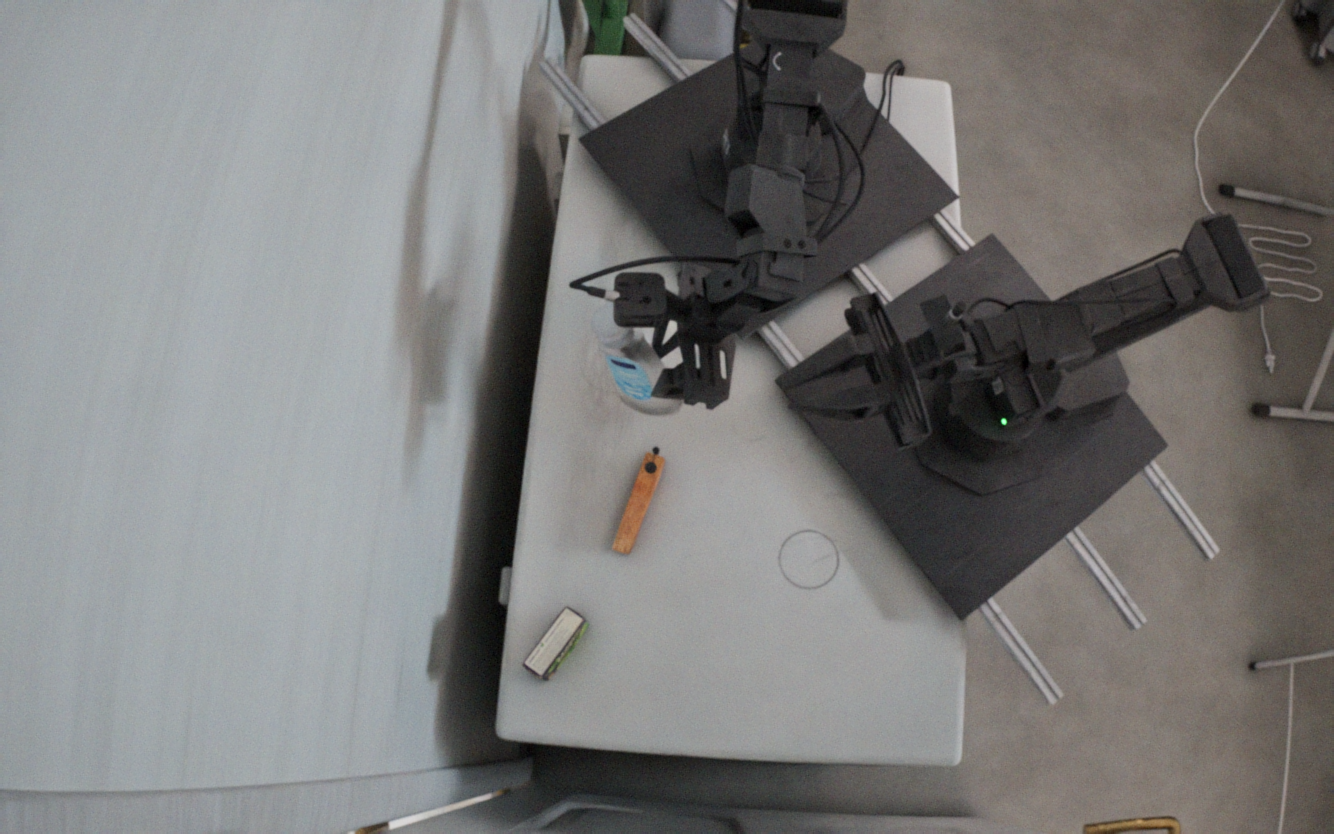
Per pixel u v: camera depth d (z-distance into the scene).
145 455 0.508
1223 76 2.477
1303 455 2.115
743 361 1.305
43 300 0.400
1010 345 0.948
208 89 0.535
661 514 1.243
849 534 1.230
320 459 0.783
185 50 0.499
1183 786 1.884
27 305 0.387
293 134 0.670
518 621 1.203
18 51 0.345
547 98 1.678
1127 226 2.313
